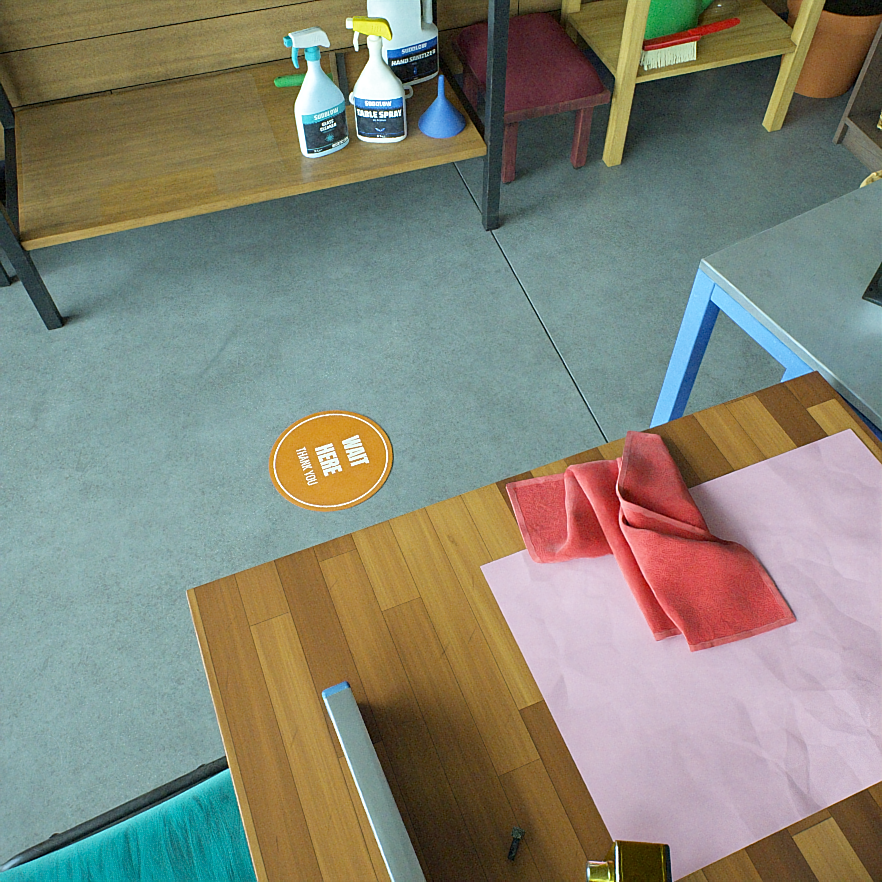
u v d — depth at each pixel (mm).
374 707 711
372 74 1889
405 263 2138
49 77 2117
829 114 2505
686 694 715
